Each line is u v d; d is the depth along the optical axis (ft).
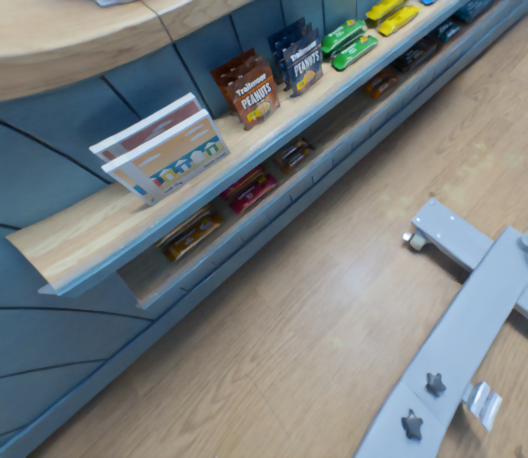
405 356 3.414
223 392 3.284
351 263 3.887
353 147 3.925
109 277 2.265
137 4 1.397
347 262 3.893
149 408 3.268
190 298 3.186
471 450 3.109
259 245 3.592
